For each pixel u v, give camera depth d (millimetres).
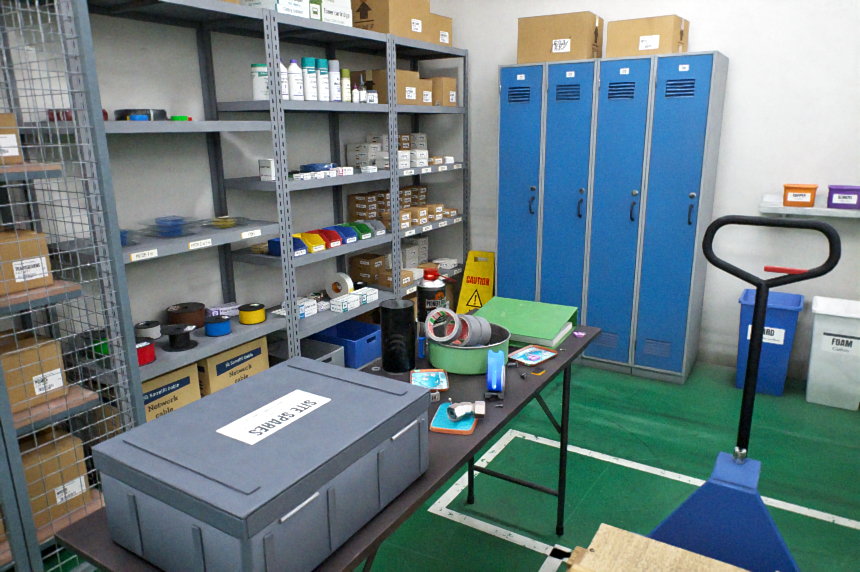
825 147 3244
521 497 2458
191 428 1072
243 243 3244
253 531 848
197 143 2928
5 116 1928
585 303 3677
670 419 3090
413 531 2260
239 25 2958
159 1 2311
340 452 996
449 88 4081
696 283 3409
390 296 3688
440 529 2269
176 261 2911
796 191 3190
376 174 3420
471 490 2403
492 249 4438
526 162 3676
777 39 3250
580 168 3511
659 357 3512
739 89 3394
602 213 3501
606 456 2753
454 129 4384
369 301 3538
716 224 1804
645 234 3400
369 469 1073
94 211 2097
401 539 2217
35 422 1995
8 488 1736
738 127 3438
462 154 4395
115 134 2583
